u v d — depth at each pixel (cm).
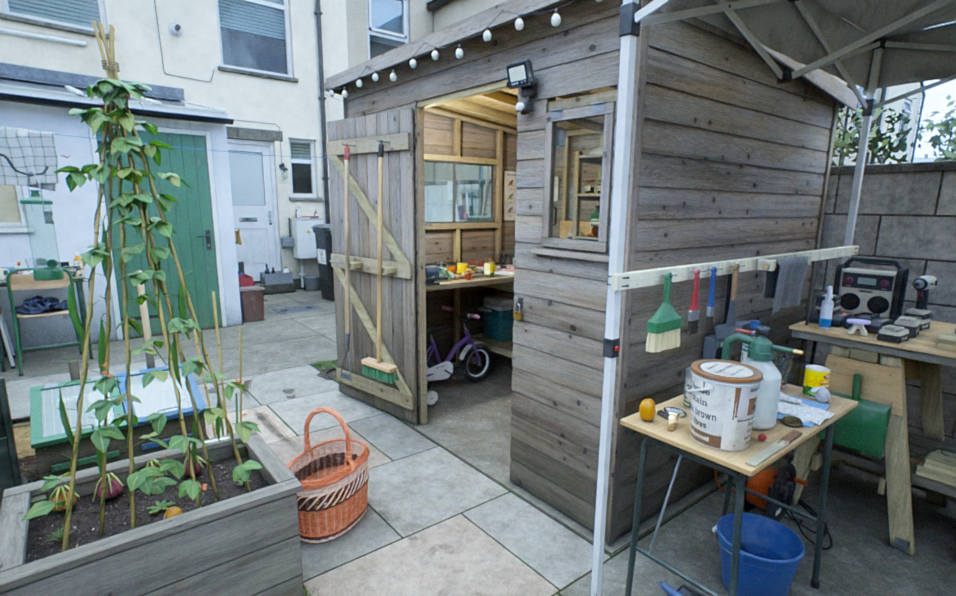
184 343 513.2
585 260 211.9
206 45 707.0
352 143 330.3
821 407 177.9
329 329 577.5
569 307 222.1
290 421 336.5
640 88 182.4
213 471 194.7
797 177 276.8
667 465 238.5
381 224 309.5
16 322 412.2
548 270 228.7
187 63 696.8
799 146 272.8
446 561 207.6
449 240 431.3
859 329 223.6
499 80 240.9
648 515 234.6
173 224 534.9
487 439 314.3
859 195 274.1
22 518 142.3
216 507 159.6
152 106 501.1
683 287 222.6
